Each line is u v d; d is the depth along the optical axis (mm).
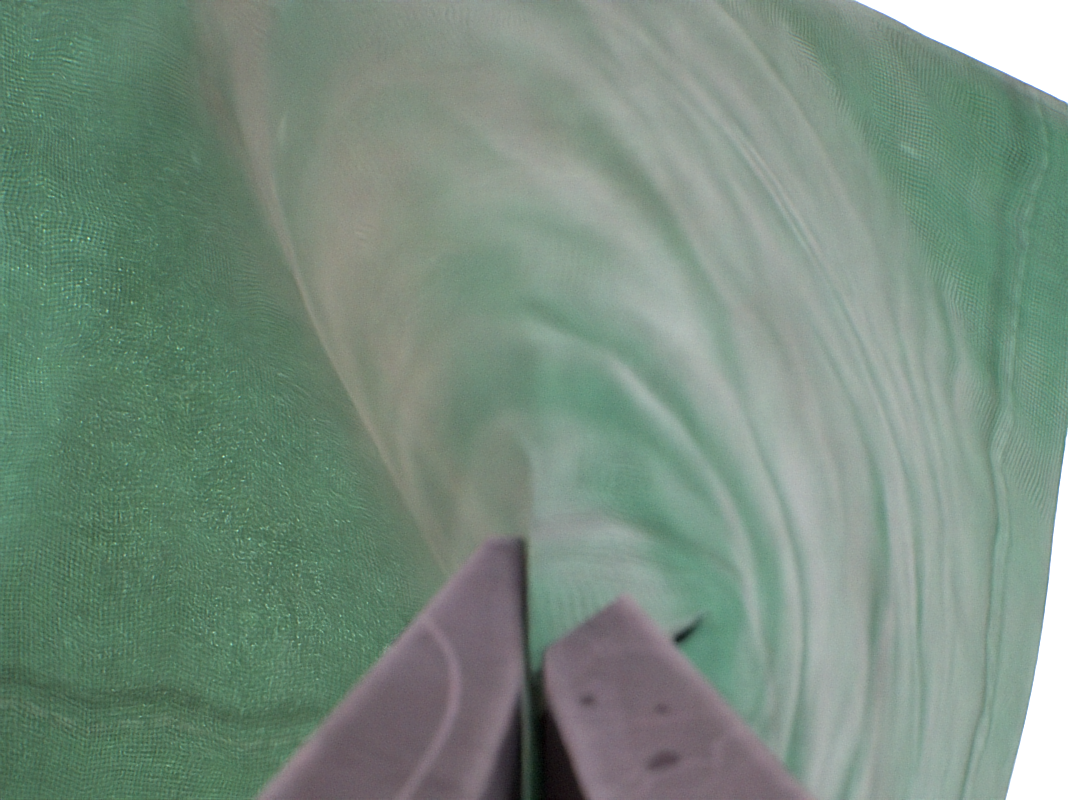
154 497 252
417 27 180
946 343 232
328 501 246
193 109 232
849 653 159
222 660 253
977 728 212
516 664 112
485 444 130
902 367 216
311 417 243
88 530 253
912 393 215
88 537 253
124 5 233
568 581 117
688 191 169
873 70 241
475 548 135
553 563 117
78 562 253
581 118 168
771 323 164
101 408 252
